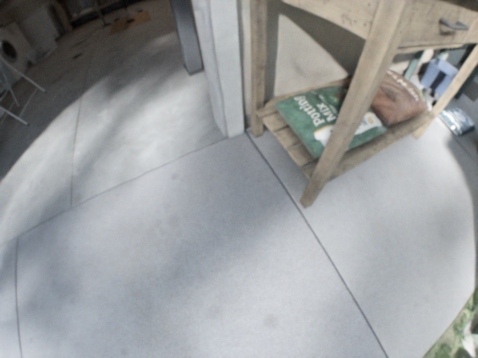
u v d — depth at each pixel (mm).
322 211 859
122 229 863
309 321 635
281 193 918
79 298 692
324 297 676
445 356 460
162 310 681
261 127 1042
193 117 1213
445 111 1096
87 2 3359
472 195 812
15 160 1190
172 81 1457
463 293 571
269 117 894
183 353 595
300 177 954
